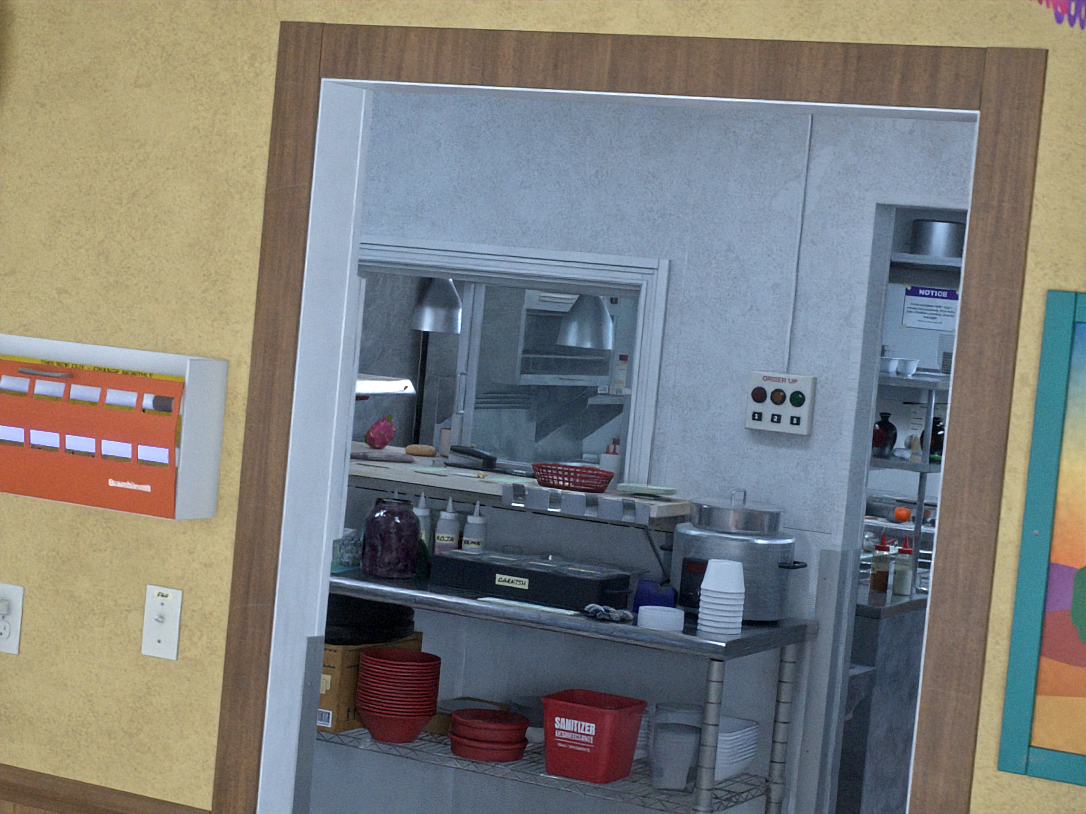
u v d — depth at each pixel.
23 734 3.906
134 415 3.643
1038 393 3.091
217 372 3.687
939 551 3.167
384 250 6.535
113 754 3.819
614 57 3.392
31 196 3.897
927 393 8.123
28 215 3.900
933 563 3.179
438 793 6.464
